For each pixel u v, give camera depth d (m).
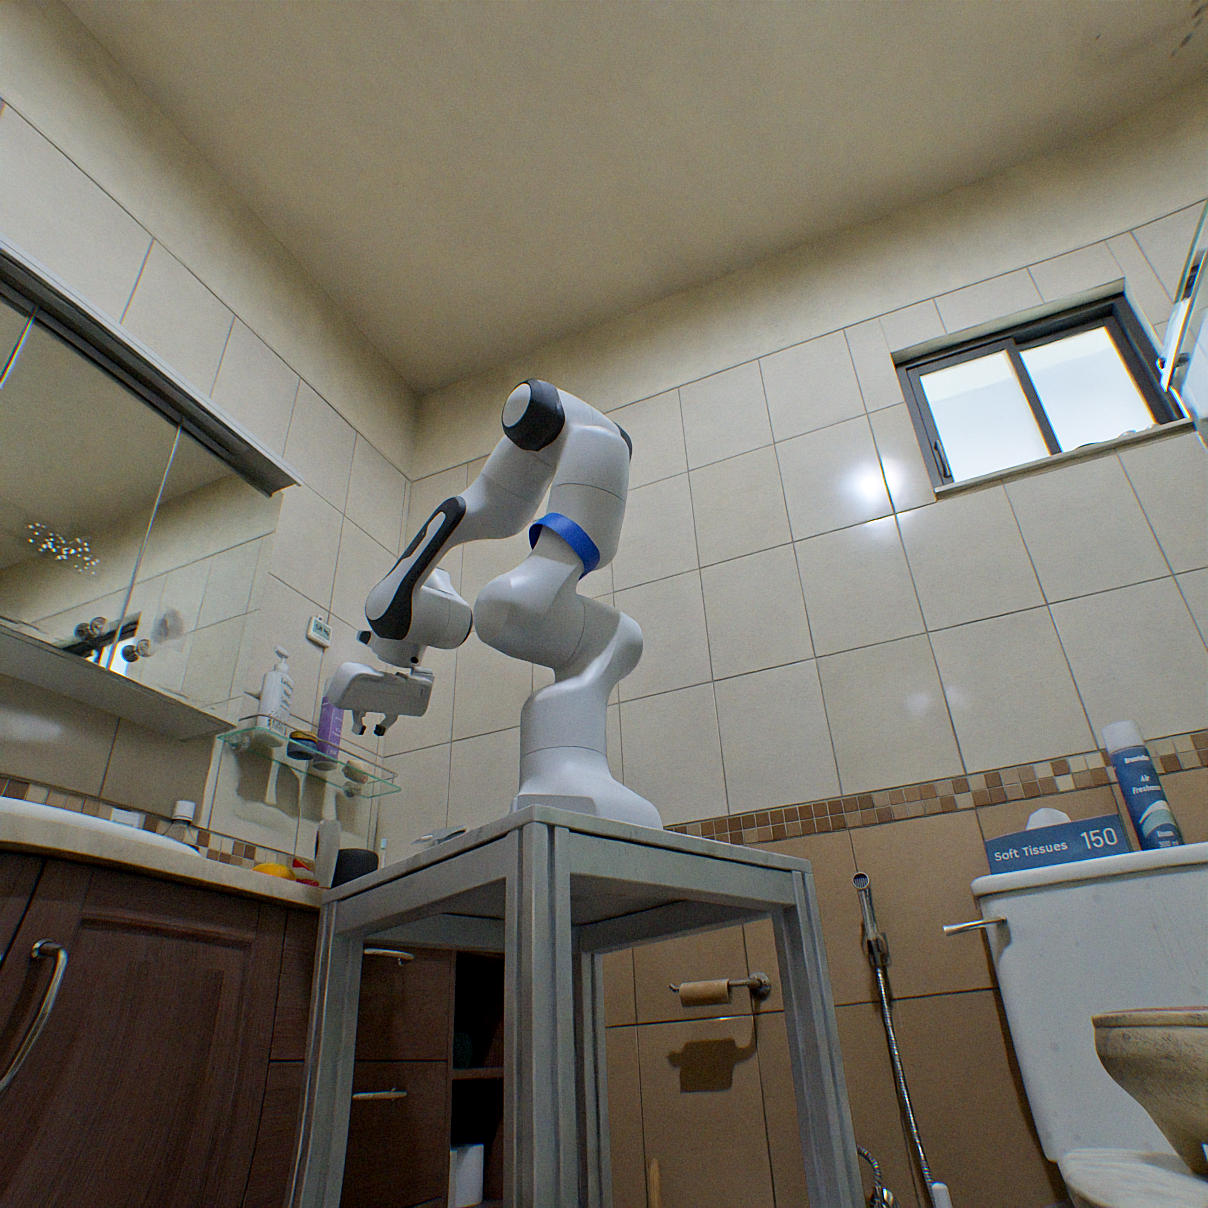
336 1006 0.853
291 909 1.210
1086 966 1.220
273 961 1.153
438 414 2.857
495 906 0.980
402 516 2.634
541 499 1.301
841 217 2.421
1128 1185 0.803
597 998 1.098
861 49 2.008
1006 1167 1.318
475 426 2.745
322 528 2.236
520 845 0.682
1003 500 1.849
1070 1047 1.184
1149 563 1.655
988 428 2.022
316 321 2.449
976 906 1.433
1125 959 1.205
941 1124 1.375
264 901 1.177
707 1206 1.458
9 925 0.854
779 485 2.119
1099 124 2.224
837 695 1.799
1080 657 1.630
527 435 1.141
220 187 2.166
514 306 2.636
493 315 2.662
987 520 1.843
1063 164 2.235
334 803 2.020
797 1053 0.827
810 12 1.932
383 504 2.546
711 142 2.196
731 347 2.427
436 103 2.055
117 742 1.501
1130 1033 0.904
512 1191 0.558
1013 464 1.951
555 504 1.095
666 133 2.166
